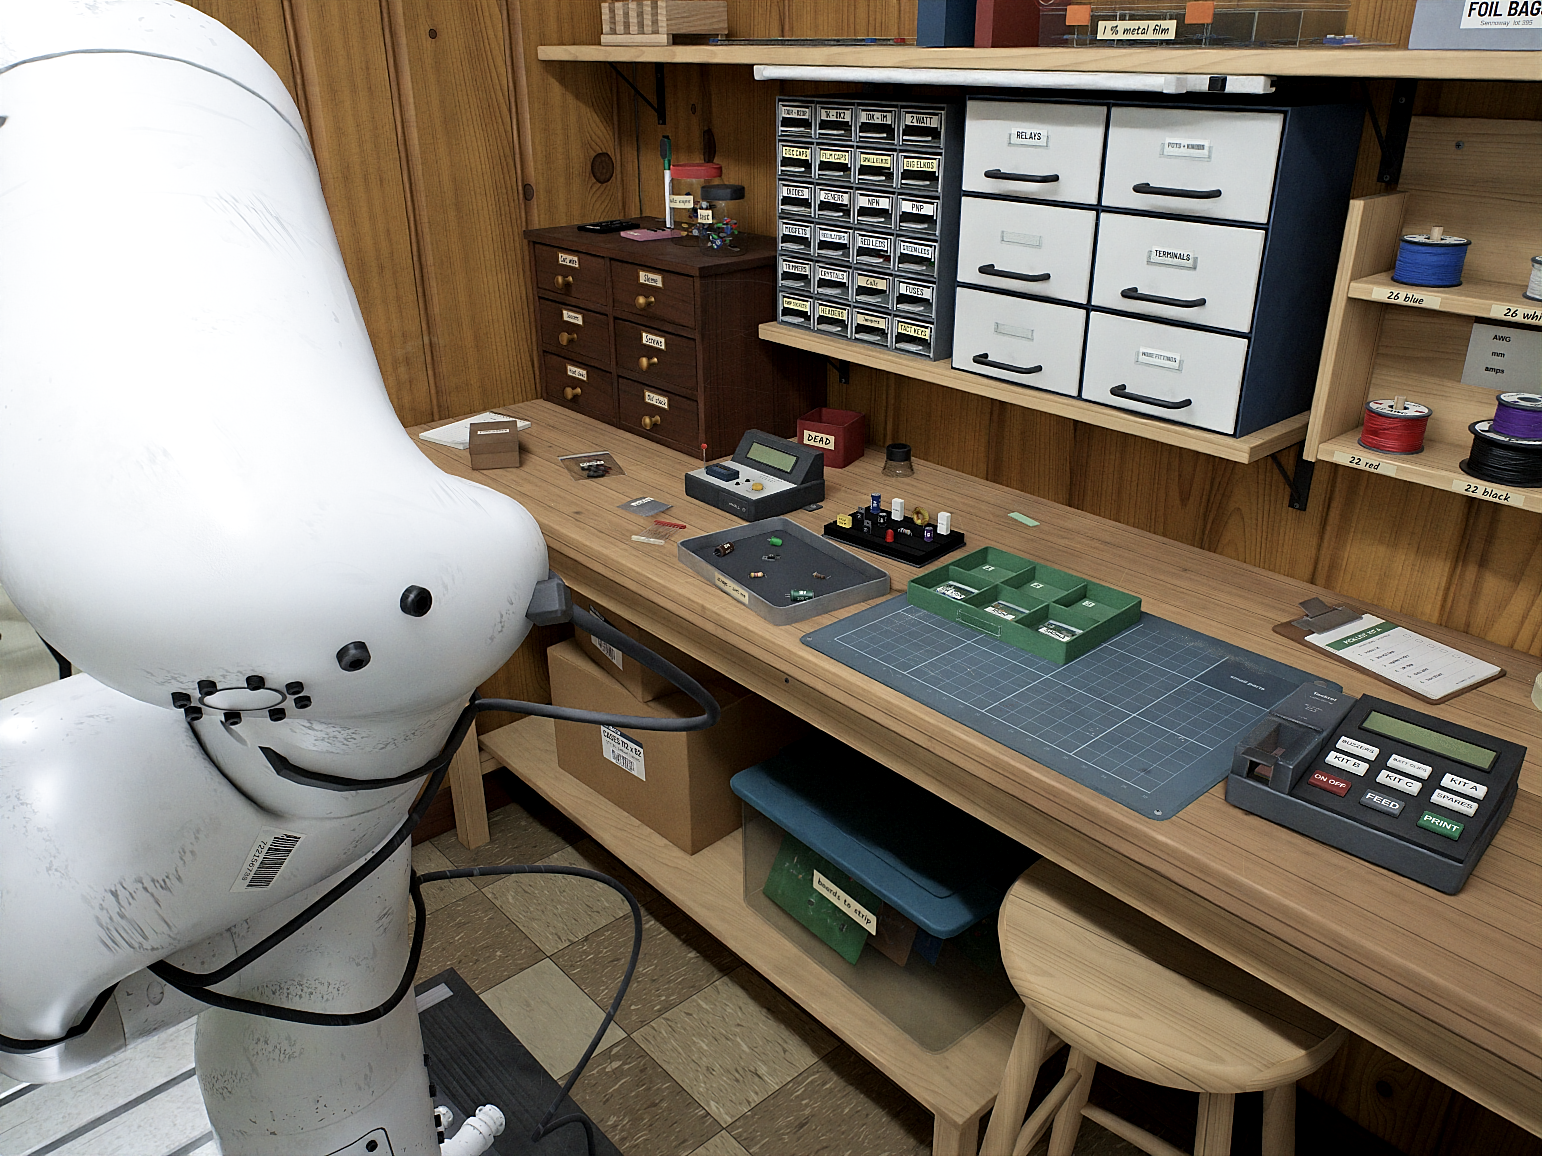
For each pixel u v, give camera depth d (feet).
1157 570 4.679
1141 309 4.187
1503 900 2.894
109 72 0.818
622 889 2.108
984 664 3.973
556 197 6.693
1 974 1.111
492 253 6.538
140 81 0.823
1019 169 4.400
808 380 6.178
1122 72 3.914
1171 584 4.560
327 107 5.734
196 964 1.452
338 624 0.737
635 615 5.085
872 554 4.836
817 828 5.202
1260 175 3.744
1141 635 4.159
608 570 4.887
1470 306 3.553
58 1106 2.441
